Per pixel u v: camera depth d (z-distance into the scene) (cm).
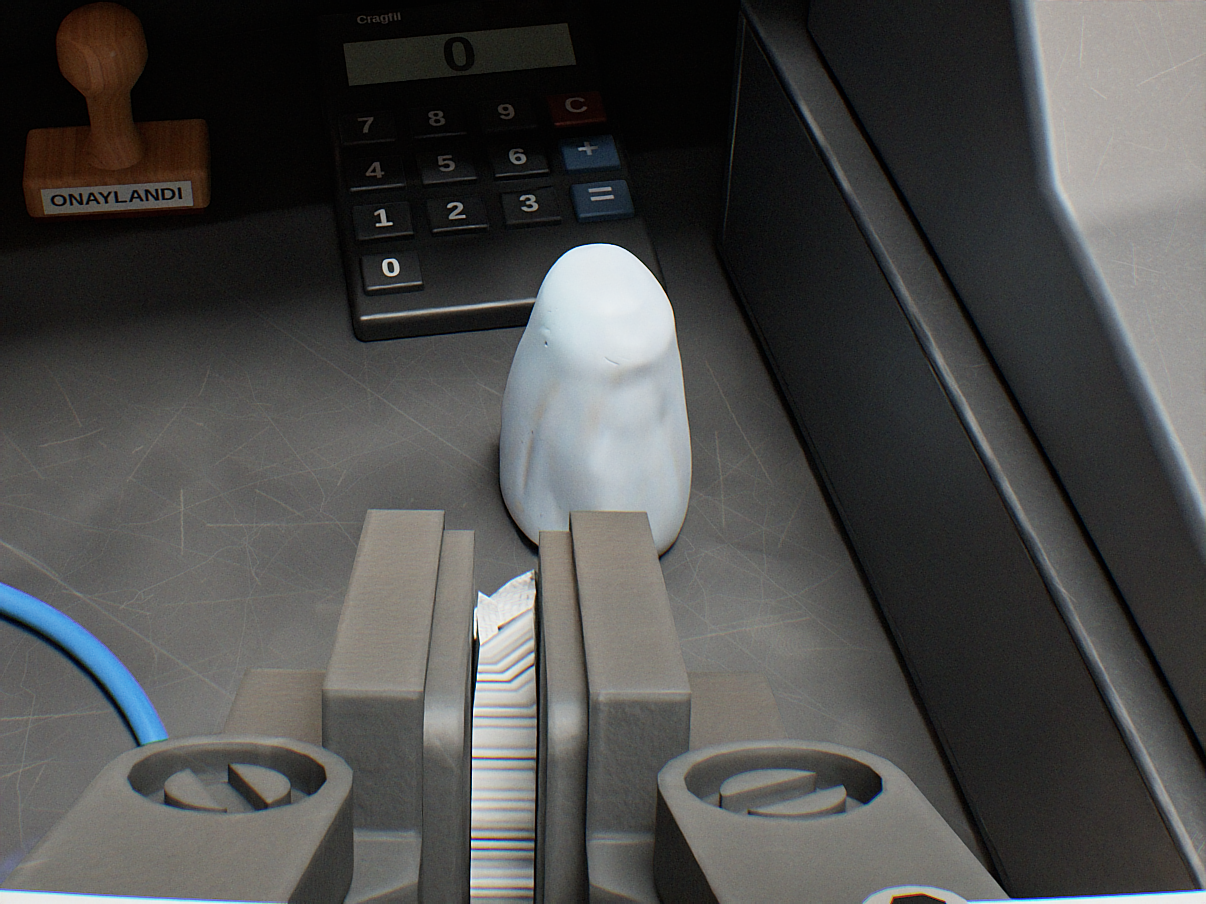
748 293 68.2
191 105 78.3
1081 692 46.4
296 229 73.2
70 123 77.7
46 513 63.8
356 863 10.3
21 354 68.9
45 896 7.1
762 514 63.1
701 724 12.3
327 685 10.7
